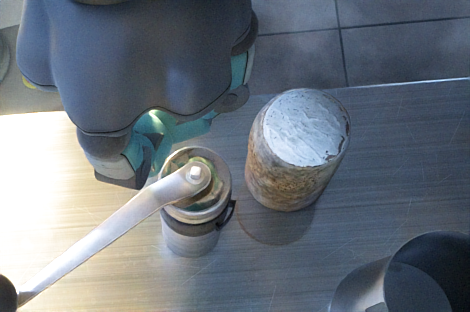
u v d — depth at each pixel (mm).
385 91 560
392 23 1552
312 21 1567
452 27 1538
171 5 254
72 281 544
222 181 427
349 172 547
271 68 1548
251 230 542
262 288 532
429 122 551
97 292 541
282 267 534
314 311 525
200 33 263
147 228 549
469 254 431
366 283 458
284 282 531
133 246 547
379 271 444
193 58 266
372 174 545
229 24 269
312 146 458
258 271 535
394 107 556
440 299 517
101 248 409
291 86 1535
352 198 542
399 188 541
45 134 574
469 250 427
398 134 551
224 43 270
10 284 385
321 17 1567
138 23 254
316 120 461
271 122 463
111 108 273
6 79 1299
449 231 415
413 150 547
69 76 269
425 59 1525
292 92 468
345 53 1543
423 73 1518
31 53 290
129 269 543
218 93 278
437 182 540
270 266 535
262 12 1581
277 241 539
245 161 556
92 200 558
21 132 576
